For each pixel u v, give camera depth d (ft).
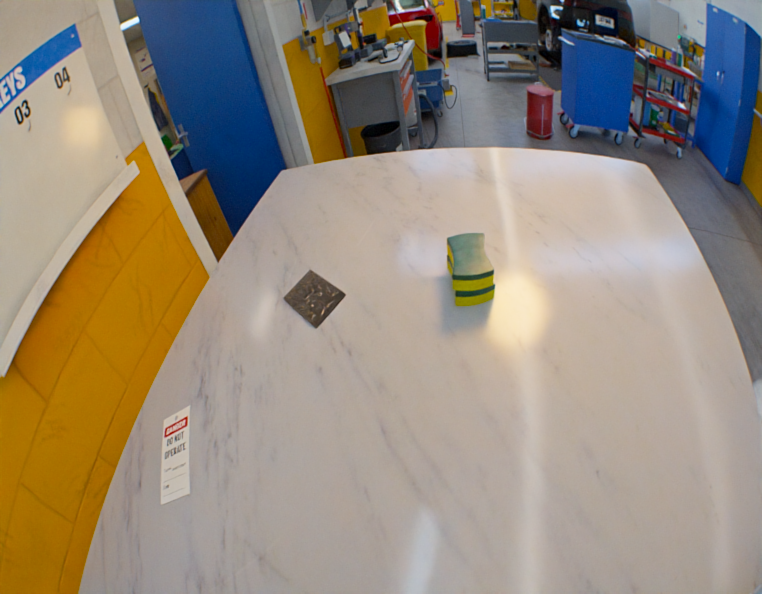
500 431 1.152
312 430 1.367
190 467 1.356
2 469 0.751
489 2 31.978
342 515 1.106
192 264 3.046
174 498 1.249
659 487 0.737
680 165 6.269
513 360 1.324
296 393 1.510
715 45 3.467
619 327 1.229
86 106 1.491
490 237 1.851
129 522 1.176
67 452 1.448
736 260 3.538
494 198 2.090
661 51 15.530
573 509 0.867
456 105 11.446
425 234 2.012
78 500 1.459
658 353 1.059
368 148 7.483
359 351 1.577
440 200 2.213
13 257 1.007
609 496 0.831
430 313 1.612
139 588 0.937
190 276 3.023
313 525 1.100
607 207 1.765
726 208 4.536
